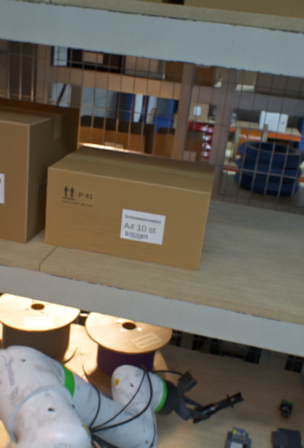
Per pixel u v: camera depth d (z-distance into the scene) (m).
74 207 1.201
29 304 1.853
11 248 1.198
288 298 1.120
